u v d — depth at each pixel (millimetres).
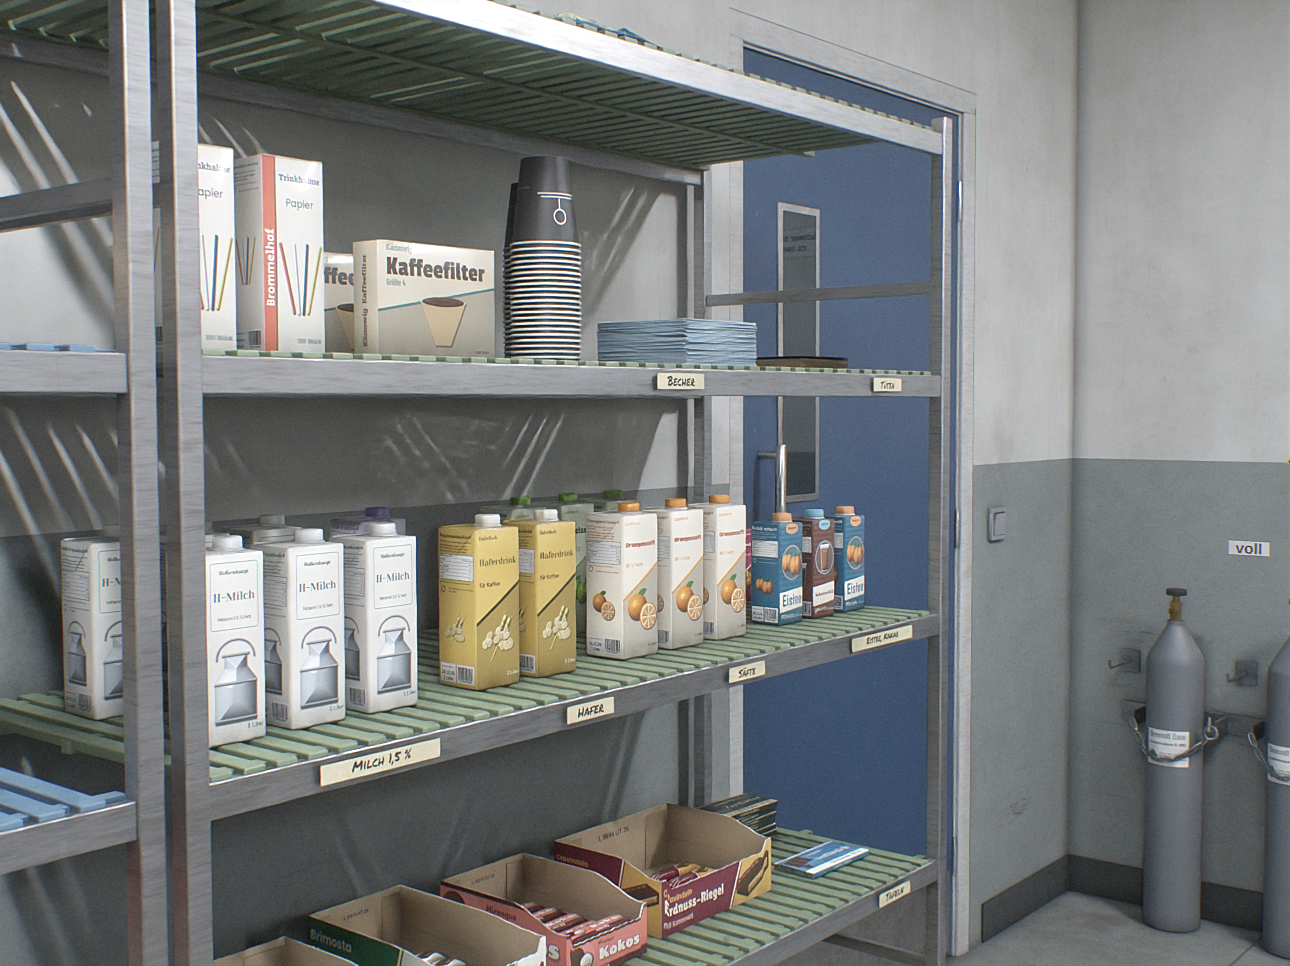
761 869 2171
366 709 1555
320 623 1496
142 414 1227
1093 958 3542
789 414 2935
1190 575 3797
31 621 1706
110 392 1209
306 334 1526
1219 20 3692
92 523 1762
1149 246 3829
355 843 2091
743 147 2387
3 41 1616
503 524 1779
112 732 1473
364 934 1884
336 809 2062
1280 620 3658
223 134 1886
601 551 1891
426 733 1492
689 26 2629
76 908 1761
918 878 2305
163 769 1253
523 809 2357
